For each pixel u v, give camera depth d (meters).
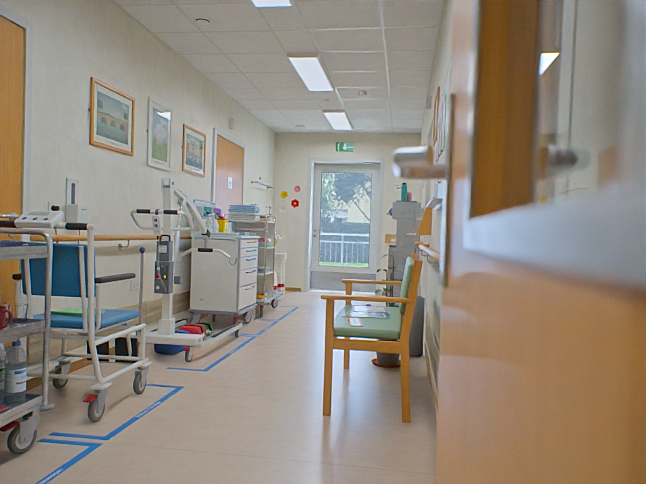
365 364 4.179
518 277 0.257
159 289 4.056
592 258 0.147
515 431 0.253
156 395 3.246
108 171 4.082
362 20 4.243
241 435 2.659
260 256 6.653
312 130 8.864
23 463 2.290
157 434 2.640
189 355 4.049
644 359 0.126
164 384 3.476
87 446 2.478
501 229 0.283
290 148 9.141
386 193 8.910
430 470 2.339
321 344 4.866
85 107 3.769
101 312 3.128
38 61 3.285
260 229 6.146
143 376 3.263
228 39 4.768
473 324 0.408
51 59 3.402
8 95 3.022
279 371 3.884
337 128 8.415
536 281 0.223
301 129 8.810
